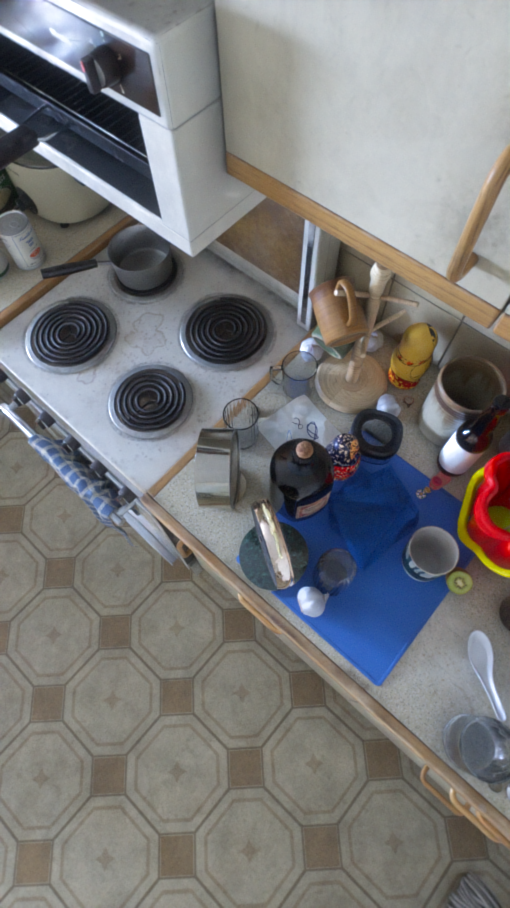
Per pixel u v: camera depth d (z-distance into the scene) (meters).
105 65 0.472
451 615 0.868
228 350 1.115
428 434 0.987
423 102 0.380
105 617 1.762
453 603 0.876
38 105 0.716
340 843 1.476
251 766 1.564
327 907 1.416
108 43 0.468
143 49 0.445
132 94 0.497
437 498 0.953
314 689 1.648
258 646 1.708
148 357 1.124
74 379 1.107
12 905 1.439
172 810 1.523
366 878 1.440
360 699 0.820
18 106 0.751
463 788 0.764
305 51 0.416
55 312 1.175
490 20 0.315
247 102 0.497
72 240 1.258
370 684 0.828
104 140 0.656
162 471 1.011
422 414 0.986
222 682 1.666
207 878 1.452
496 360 0.940
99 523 1.902
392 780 1.536
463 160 0.390
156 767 1.571
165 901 1.433
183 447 1.031
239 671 1.678
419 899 1.416
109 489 1.182
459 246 0.397
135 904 1.432
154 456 1.025
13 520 1.917
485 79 0.340
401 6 0.344
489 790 0.762
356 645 0.852
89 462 1.247
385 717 0.807
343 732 1.594
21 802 1.543
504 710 0.806
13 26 0.555
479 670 0.822
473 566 0.901
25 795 1.550
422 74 0.366
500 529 0.755
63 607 1.780
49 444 1.197
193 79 0.481
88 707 1.647
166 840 1.492
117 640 1.730
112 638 1.733
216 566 0.916
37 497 1.953
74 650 1.720
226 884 1.445
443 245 0.459
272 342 1.130
